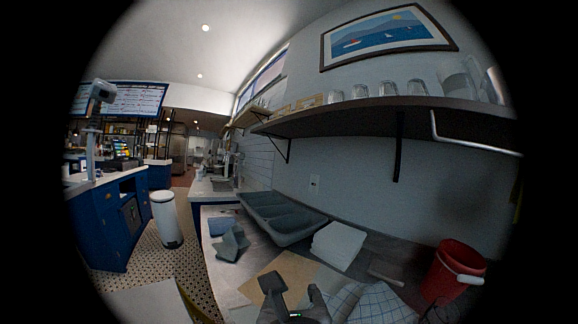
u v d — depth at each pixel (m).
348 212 0.499
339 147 0.556
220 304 0.112
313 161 0.679
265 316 0.059
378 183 0.405
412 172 0.294
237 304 0.129
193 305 0.126
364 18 0.260
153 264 0.348
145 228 0.652
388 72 0.314
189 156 6.577
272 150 1.016
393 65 0.281
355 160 0.492
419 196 0.263
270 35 0.930
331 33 0.502
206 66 1.369
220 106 2.618
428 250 0.168
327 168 0.606
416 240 0.233
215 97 2.444
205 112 2.454
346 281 0.228
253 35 0.895
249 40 0.986
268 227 0.392
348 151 0.519
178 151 4.075
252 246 0.376
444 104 0.073
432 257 0.142
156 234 0.722
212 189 0.920
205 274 0.650
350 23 0.356
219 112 2.644
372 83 0.393
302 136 0.698
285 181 0.861
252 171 1.329
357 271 0.264
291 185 0.810
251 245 0.381
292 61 0.894
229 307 0.113
